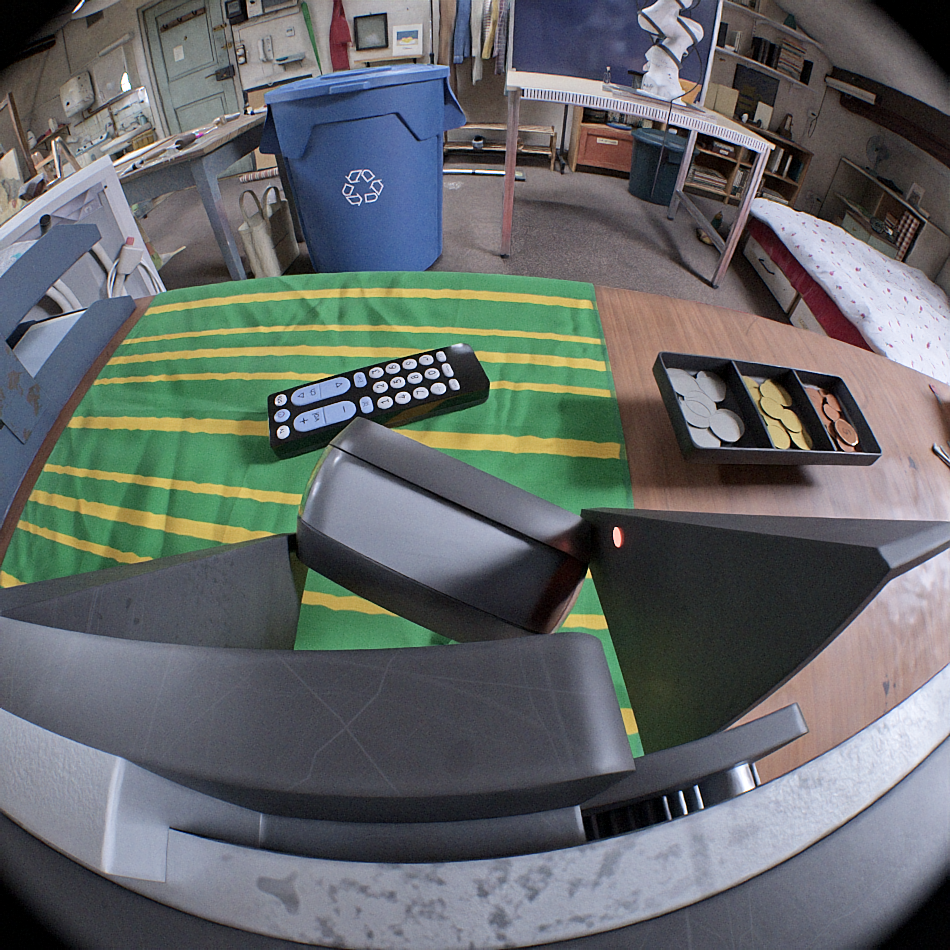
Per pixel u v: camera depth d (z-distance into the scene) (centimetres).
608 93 116.1
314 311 35.4
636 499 25.4
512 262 174.4
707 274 180.4
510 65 151.4
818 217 257.4
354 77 89.8
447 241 185.3
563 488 25.7
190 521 24.0
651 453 27.3
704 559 5.7
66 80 140.4
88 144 208.4
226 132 103.0
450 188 228.0
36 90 127.9
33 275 22.4
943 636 18.2
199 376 31.3
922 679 16.9
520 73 148.4
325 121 100.1
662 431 28.3
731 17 137.6
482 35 193.1
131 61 155.9
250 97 223.5
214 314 36.2
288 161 122.7
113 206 62.9
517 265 173.0
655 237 199.2
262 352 32.6
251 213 222.7
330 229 139.6
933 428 30.5
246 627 7.6
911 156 141.6
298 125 101.9
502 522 10.0
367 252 148.2
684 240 201.1
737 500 25.3
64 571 21.3
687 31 81.0
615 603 9.6
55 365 28.2
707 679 5.5
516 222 199.0
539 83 118.4
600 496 25.4
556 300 36.2
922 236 144.8
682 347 33.6
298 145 109.1
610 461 26.8
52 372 28.0
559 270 171.8
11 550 21.6
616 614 9.6
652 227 206.9
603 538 10.3
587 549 10.6
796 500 25.3
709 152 220.4
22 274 21.0
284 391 27.3
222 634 6.7
